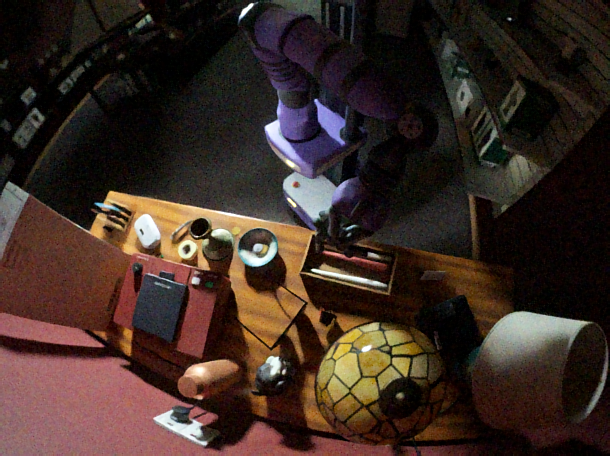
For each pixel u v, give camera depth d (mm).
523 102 599
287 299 598
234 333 569
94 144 2157
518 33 571
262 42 333
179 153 1883
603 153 384
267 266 638
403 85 2092
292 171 1698
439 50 1654
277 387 399
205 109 2113
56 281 397
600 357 149
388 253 603
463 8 1390
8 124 1445
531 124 658
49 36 1552
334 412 256
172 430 302
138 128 2134
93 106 2620
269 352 545
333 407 259
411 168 1648
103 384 345
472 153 1135
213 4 2466
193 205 1644
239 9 2710
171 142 1958
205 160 1815
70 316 440
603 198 399
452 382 468
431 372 248
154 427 292
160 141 1985
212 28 2364
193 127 2011
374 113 285
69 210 1774
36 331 354
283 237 669
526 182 874
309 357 534
